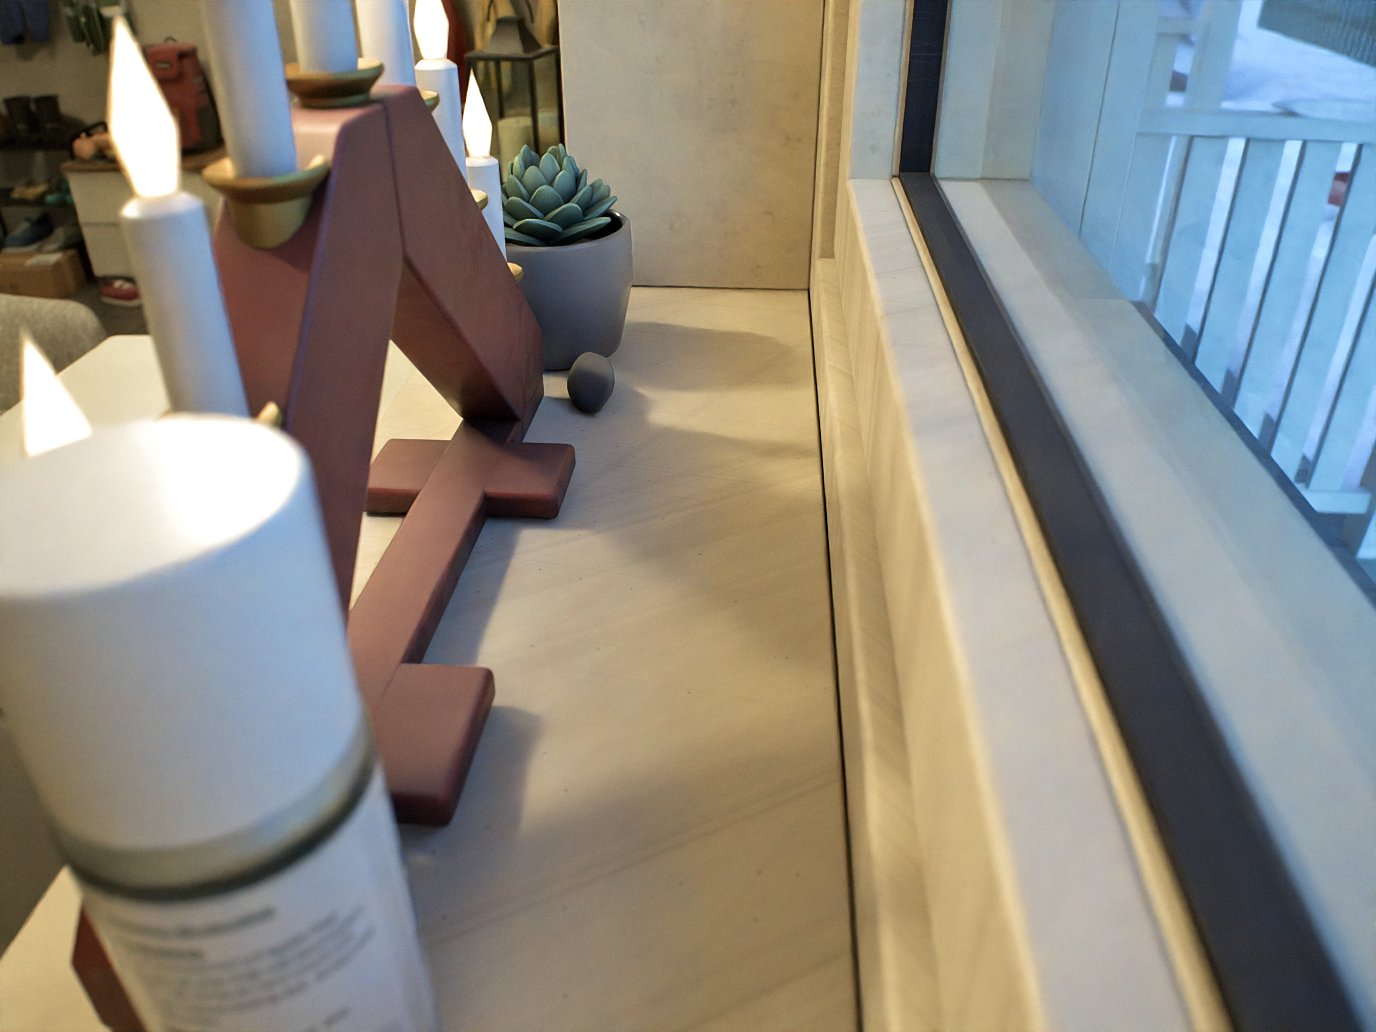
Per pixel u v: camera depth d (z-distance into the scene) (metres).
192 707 0.123
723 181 0.595
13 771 0.718
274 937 0.144
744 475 0.435
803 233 0.607
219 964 0.143
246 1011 0.149
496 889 0.258
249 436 0.142
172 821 0.129
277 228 0.237
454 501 0.391
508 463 0.417
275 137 0.229
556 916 0.251
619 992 0.234
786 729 0.307
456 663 0.333
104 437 0.142
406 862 0.265
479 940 0.245
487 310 0.386
